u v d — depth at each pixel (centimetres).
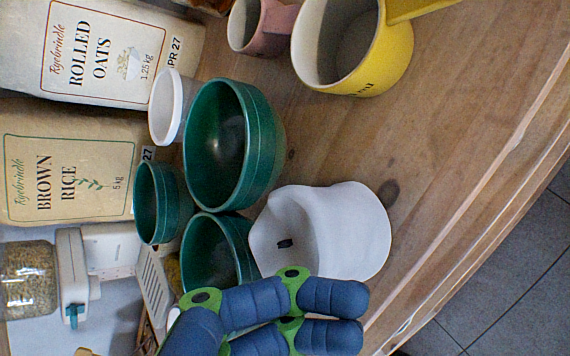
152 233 42.3
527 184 53.3
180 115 31.5
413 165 19.3
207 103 28.6
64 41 31.5
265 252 19.7
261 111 22.5
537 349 79.0
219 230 30.9
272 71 30.2
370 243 18.8
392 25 16.3
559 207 77.6
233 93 27.6
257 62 32.1
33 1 27.9
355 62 22.1
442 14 17.7
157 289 51.7
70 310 41.8
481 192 35.3
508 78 15.1
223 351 10.3
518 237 85.8
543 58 13.7
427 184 18.6
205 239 31.0
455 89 17.3
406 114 19.7
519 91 14.7
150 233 42.2
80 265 44.9
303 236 17.1
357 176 22.5
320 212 16.5
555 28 13.2
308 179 26.4
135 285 79.8
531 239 83.0
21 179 35.3
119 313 82.7
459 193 17.2
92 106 42.3
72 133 36.8
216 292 10.8
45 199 38.6
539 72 13.9
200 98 27.6
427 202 18.6
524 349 82.0
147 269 55.9
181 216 37.6
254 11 29.7
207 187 29.2
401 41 17.5
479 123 16.3
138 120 44.7
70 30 31.2
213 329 9.2
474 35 16.3
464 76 16.9
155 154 45.7
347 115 23.2
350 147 23.0
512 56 14.9
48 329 69.7
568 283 74.6
